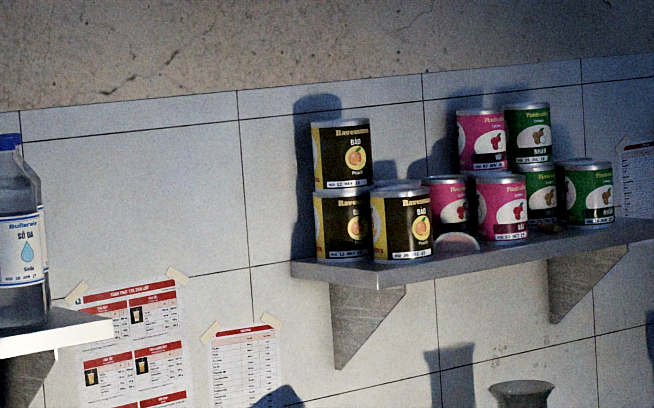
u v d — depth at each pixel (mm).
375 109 2959
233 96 2786
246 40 2800
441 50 3045
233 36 2785
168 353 2735
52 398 2618
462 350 3102
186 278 2747
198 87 2750
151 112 2697
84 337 2370
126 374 2692
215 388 2791
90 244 2644
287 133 2852
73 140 2618
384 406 3002
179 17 2723
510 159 3073
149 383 2717
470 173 2998
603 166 3001
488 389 3144
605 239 2960
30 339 2321
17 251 2337
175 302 2738
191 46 2739
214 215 2775
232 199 2794
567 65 3223
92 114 2635
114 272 2671
